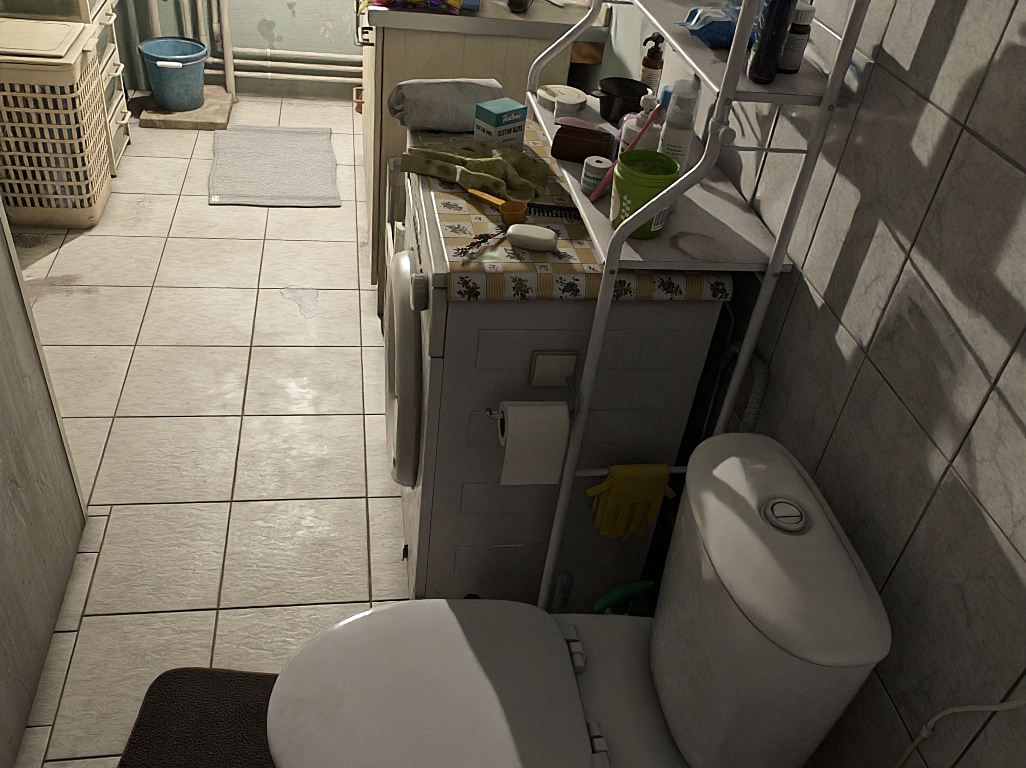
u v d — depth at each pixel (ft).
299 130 12.084
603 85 5.596
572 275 4.336
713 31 4.117
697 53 4.101
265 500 6.754
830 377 4.058
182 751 5.096
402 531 6.656
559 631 4.408
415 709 3.951
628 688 4.330
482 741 3.869
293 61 12.706
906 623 3.520
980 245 3.101
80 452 6.918
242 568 6.217
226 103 12.255
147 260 9.167
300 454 7.178
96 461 6.862
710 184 4.974
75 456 6.878
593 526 5.476
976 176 3.119
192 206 10.161
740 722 3.536
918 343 3.437
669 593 3.995
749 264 4.302
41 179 9.090
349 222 10.287
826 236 4.082
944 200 3.285
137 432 7.163
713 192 4.894
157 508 6.559
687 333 4.664
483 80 5.624
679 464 5.873
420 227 4.868
